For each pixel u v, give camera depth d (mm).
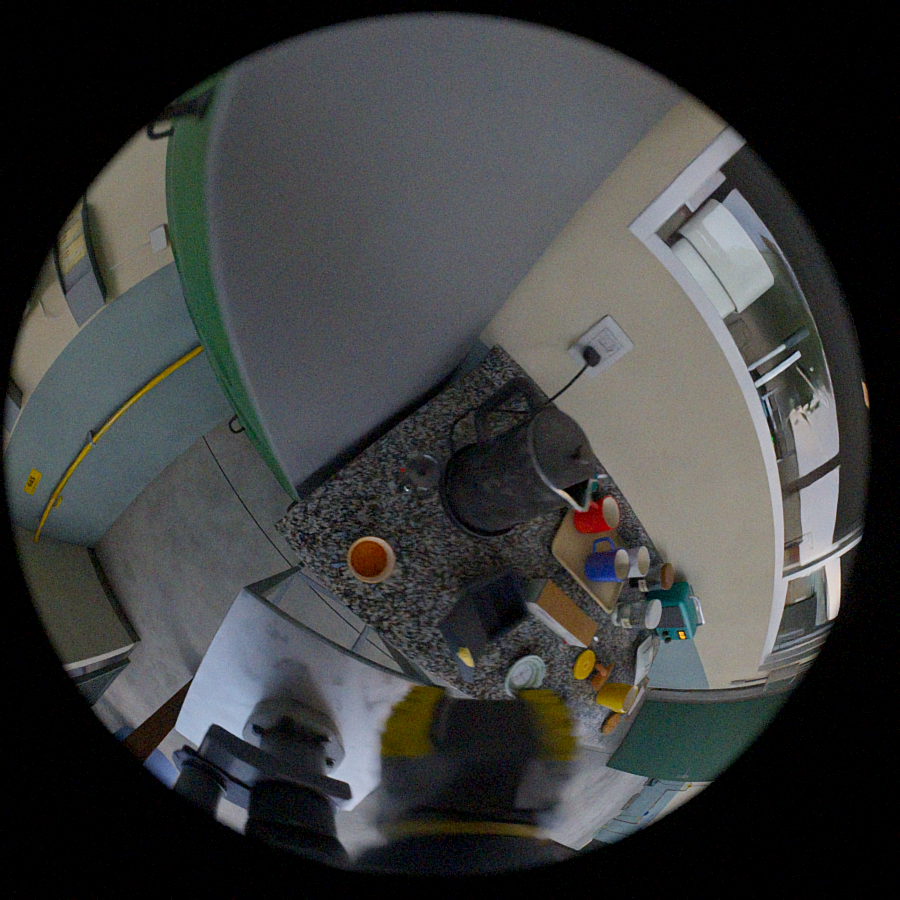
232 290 80
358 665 314
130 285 265
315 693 266
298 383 185
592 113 60
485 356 591
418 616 372
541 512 343
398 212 110
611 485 551
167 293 405
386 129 54
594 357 406
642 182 175
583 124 75
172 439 816
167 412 705
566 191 178
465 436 533
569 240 331
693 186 123
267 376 148
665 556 541
